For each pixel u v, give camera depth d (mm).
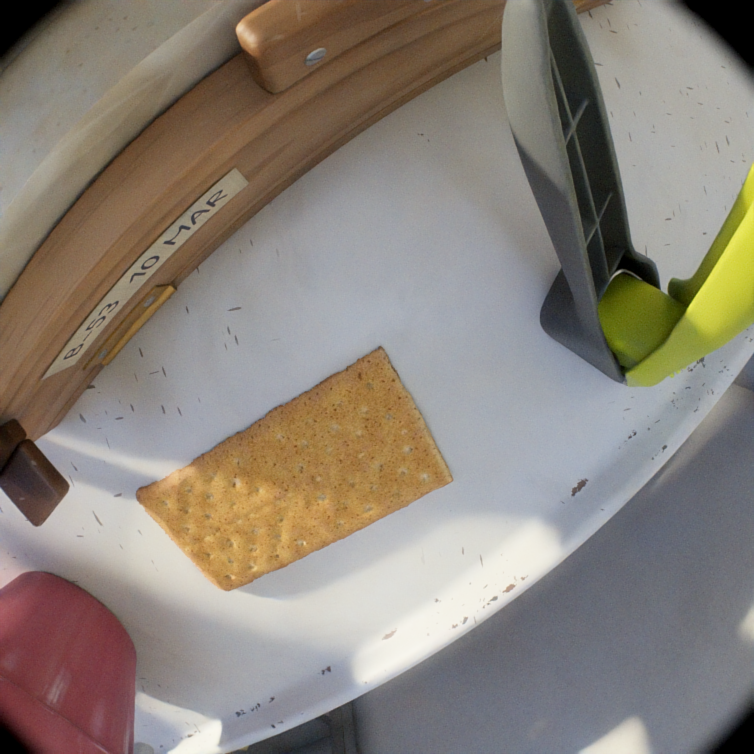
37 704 94
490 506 193
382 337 168
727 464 494
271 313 161
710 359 180
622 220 100
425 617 202
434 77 129
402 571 198
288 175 131
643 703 342
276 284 158
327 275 159
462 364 174
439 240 160
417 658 188
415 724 544
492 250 163
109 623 180
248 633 201
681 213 165
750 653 279
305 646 207
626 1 130
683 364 108
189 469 170
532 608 594
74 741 94
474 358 174
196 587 190
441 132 148
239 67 66
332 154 147
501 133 150
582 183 75
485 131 149
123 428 166
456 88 143
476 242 161
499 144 151
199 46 56
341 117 109
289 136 95
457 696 545
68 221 70
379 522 189
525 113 51
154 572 186
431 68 113
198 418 168
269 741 603
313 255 157
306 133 102
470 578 201
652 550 508
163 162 70
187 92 66
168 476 171
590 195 79
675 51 139
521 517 197
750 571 355
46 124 72
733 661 291
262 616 198
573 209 69
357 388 167
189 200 85
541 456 190
